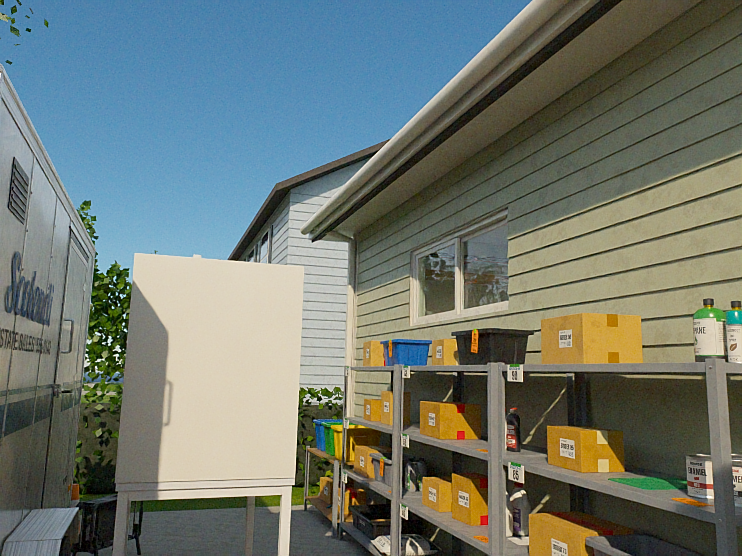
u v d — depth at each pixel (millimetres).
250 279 2951
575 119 3309
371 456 4686
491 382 2980
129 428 2690
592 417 3000
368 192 5291
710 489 1979
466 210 4448
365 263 6593
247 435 2847
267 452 2865
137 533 4607
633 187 2853
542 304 3462
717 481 1760
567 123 3374
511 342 3263
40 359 2889
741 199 2315
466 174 4473
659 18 2693
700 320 2038
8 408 2340
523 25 2831
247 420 2856
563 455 2574
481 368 3088
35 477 3025
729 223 2361
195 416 2785
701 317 2037
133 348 2740
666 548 2334
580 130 3267
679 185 2603
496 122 3825
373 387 6054
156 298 2801
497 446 2943
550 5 2664
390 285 5821
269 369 2921
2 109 1950
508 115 3719
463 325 4358
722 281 2373
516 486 3226
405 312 5398
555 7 2663
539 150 3622
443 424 3617
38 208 2597
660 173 2704
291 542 5005
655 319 2677
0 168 1978
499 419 2884
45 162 2647
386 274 5950
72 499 4726
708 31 2524
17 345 2410
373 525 4537
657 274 2680
